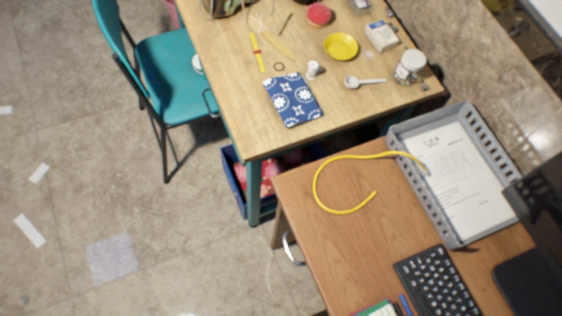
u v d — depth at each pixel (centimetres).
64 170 184.5
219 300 165.8
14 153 186.4
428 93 119.0
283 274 171.7
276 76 115.8
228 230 178.0
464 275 100.6
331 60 121.7
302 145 132.7
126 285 165.9
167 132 195.8
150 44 160.0
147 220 177.5
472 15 108.8
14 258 167.4
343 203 106.4
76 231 173.6
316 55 122.1
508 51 101.9
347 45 124.0
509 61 102.6
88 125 194.7
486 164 113.2
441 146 114.6
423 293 97.0
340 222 104.2
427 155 113.1
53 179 182.4
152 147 192.0
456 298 96.1
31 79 203.2
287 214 104.2
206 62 118.5
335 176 109.4
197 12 126.1
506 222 106.7
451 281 98.1
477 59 112.3
